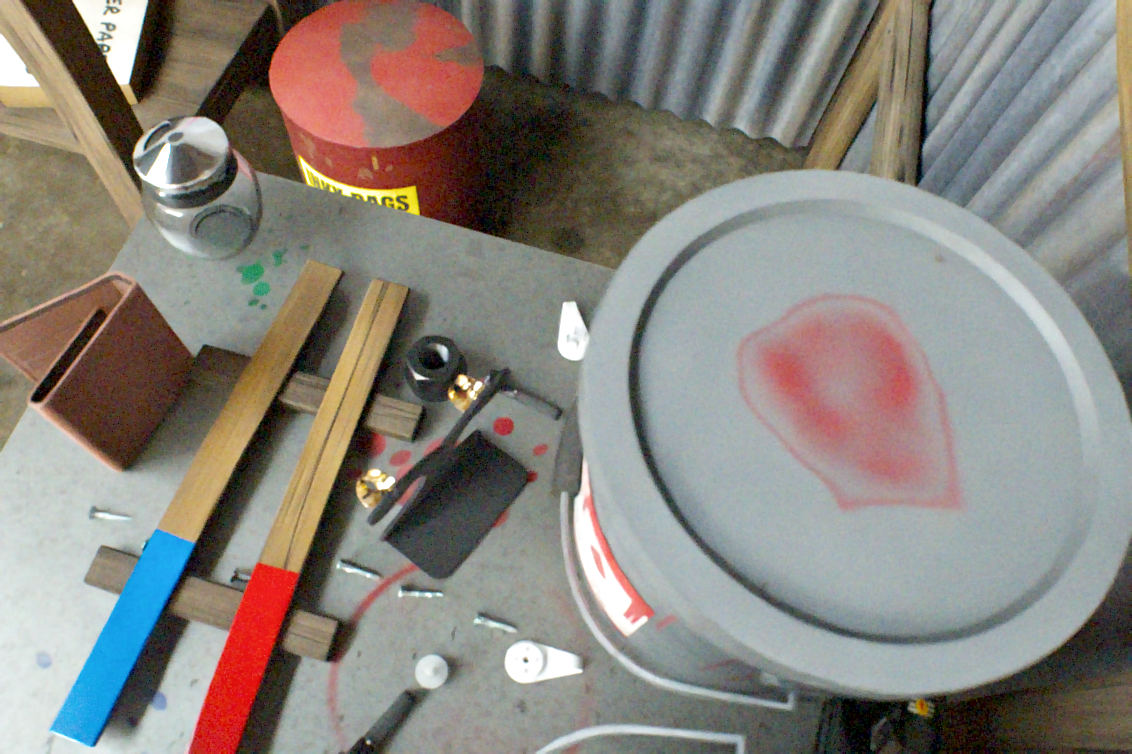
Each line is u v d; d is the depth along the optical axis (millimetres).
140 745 423
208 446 479
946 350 328
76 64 1003
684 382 312
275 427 506
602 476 290
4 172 1507
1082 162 669
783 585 282
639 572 321
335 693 444
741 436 304
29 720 423
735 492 294
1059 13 778
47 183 1505
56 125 1297
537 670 452
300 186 585
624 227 1576
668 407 307
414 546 479
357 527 484
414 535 482
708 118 1703
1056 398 324
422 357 513
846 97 1442
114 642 428
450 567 476
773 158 1684
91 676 419
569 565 383
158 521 475
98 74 1048
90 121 1079
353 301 549
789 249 343
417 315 548
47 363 446
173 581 445
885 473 302
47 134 1288
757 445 303
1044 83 772
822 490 298
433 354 523
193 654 445
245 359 511
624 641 462
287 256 559
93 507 467
